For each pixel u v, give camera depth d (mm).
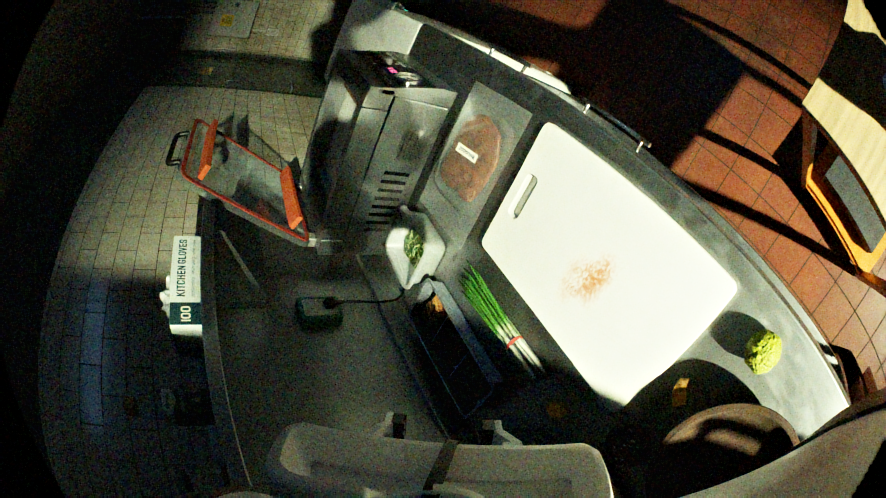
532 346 690
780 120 860
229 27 2128
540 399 667
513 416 721
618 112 1444
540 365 650
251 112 1615
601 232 562
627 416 514
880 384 394
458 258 875
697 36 1086
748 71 935
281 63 2541
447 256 909
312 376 768
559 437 621
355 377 819
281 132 1576
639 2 1275
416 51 1052
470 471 180
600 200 563
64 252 551
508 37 1964
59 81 706
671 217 478
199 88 1603
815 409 253
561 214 626
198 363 626
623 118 1427
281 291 915
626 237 526
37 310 377
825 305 724
